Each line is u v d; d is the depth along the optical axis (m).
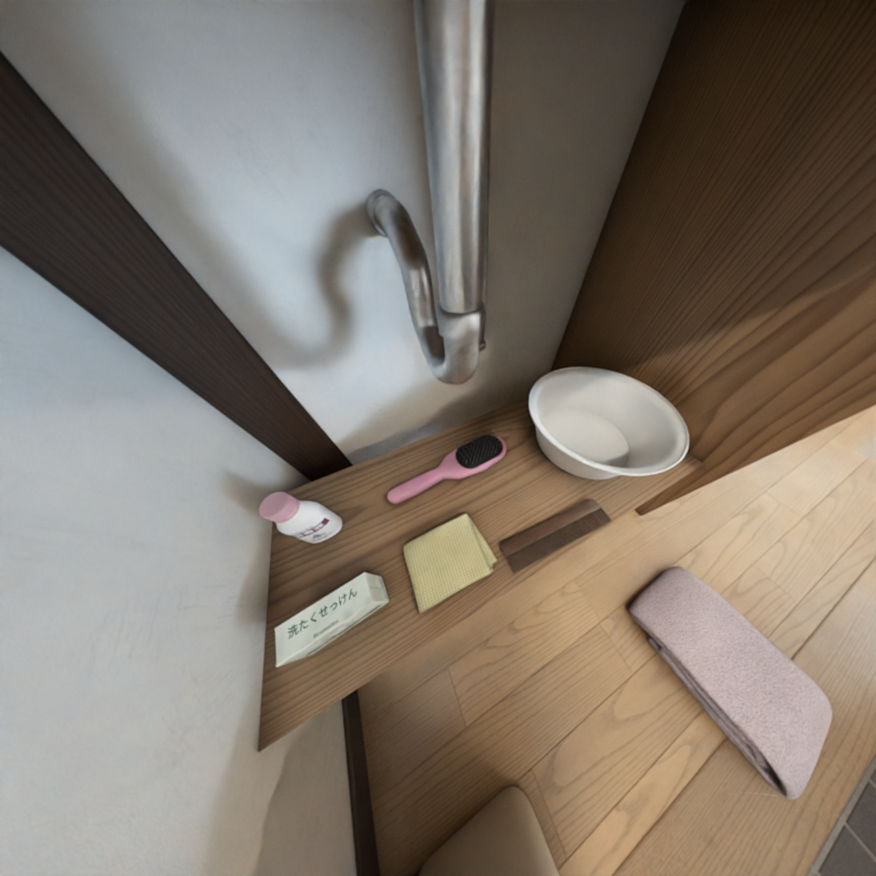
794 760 0.291
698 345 0.334
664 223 0.320
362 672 0.238
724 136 0.252
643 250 0.352
